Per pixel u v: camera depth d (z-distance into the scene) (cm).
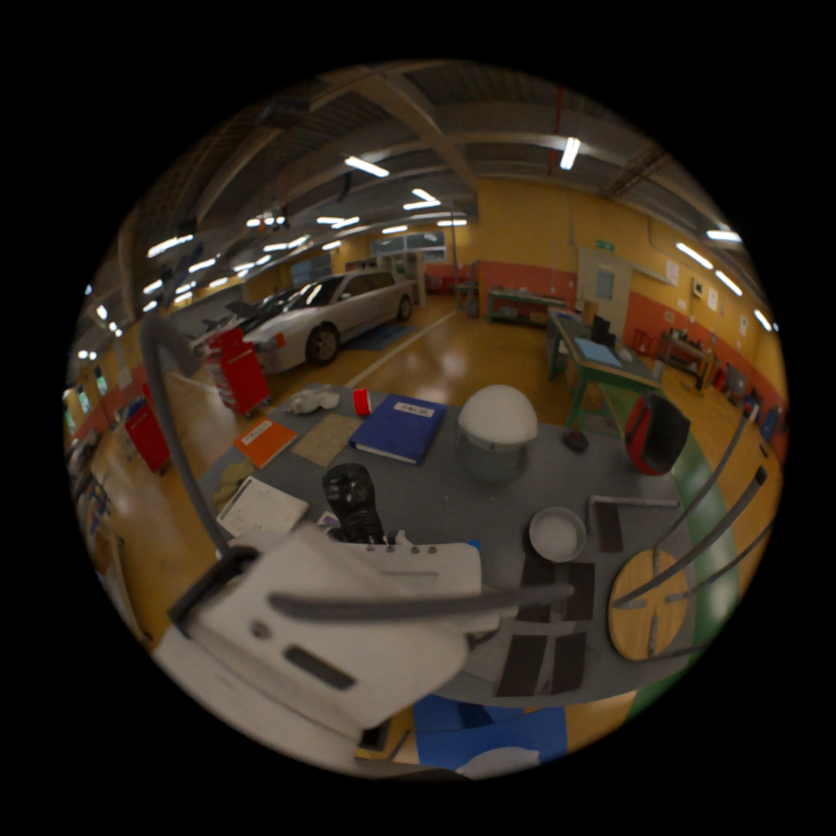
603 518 46.5
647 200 144.5
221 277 814.7
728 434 134.0
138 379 484.2
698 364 298.8
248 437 80.9
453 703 42.7
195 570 78.5
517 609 9.1
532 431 54.3
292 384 292.6
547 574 38.5
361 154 192.5
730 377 206.9
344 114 96.3
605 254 312.2
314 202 431.1
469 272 932.2
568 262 374.4
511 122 100.2
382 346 384.4
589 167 171.7
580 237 322.1
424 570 12.3
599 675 14.2
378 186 492.9
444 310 636.3
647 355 360.2
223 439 198.7
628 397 228.8
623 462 61.3
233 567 6.2
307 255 1131.9
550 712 12.7
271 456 71.9
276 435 81.4
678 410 43.4
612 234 274.7
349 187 349.9
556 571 39.1
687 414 189.7
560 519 48.7
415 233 889.9
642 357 370.0
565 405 218.9
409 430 78.3
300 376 312.3
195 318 817.9
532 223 352.0
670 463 43.3
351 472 22.8
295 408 92.2
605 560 37.5
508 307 503.5
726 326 170.4
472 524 52.4
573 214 292.7
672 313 291.0
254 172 175.2
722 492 79.3
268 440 79.0
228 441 195.6
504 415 52.7
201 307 832.3
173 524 101.2
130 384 432.5
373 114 113.9
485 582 40.2
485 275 477.1
